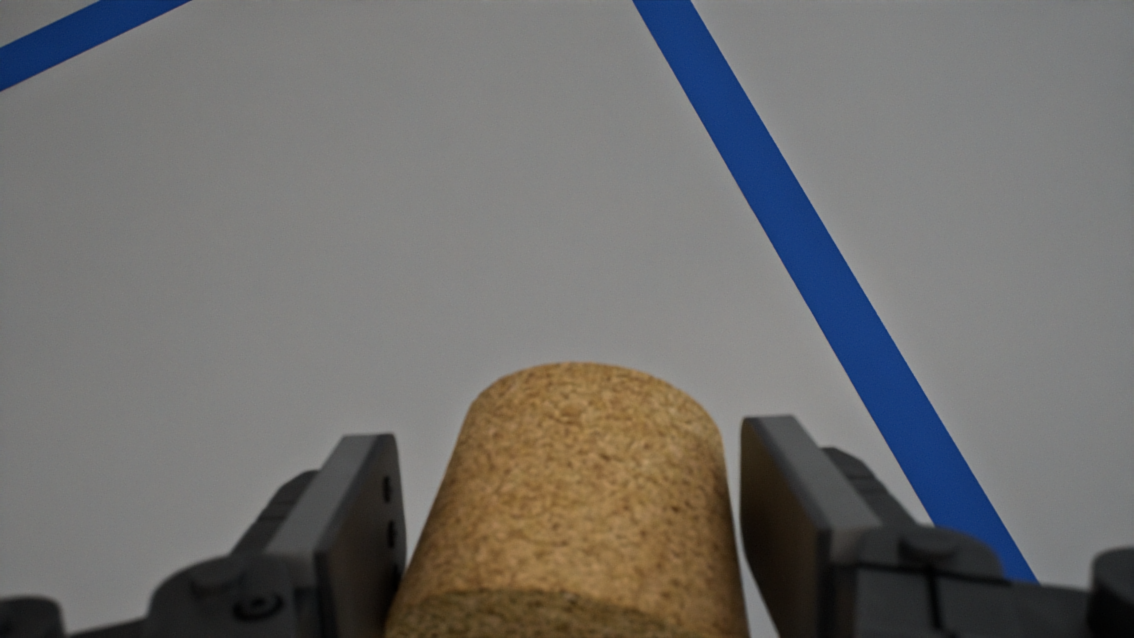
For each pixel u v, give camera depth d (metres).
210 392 0.418
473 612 0.103
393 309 0.418
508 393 0.125
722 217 0.410
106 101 0.460
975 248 0.394
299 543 0.088
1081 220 0.392
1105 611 0.072
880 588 0.073
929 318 0.389
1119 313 0.381
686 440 0.120
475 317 0.412
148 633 0.072
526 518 0.104
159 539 0.405
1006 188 0.398
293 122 0.446
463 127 0.435
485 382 0.405
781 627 0.103
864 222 0.402
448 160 0.432
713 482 0.119
